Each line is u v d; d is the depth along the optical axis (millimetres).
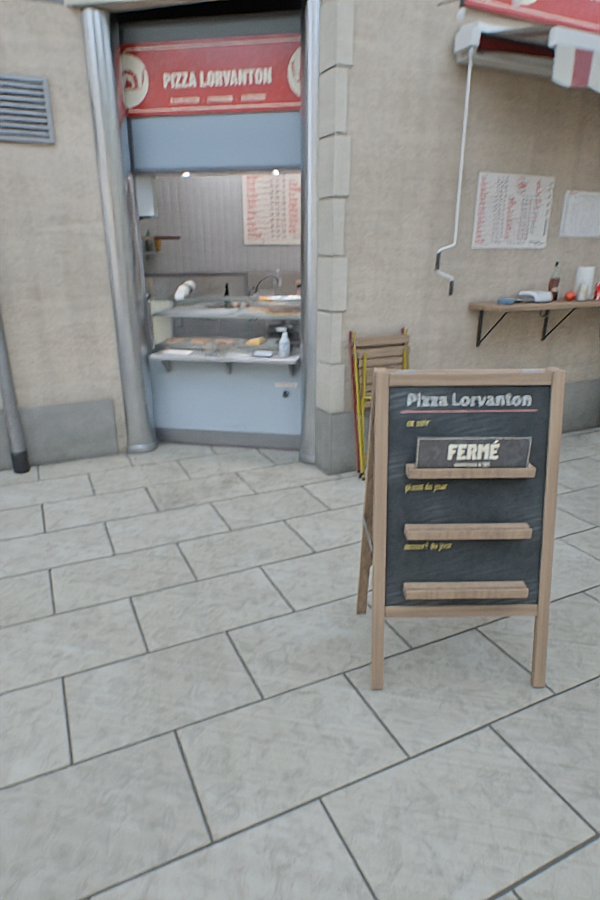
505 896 1346
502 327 4112
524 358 4297
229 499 3482
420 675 2044
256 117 3627
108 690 1974
